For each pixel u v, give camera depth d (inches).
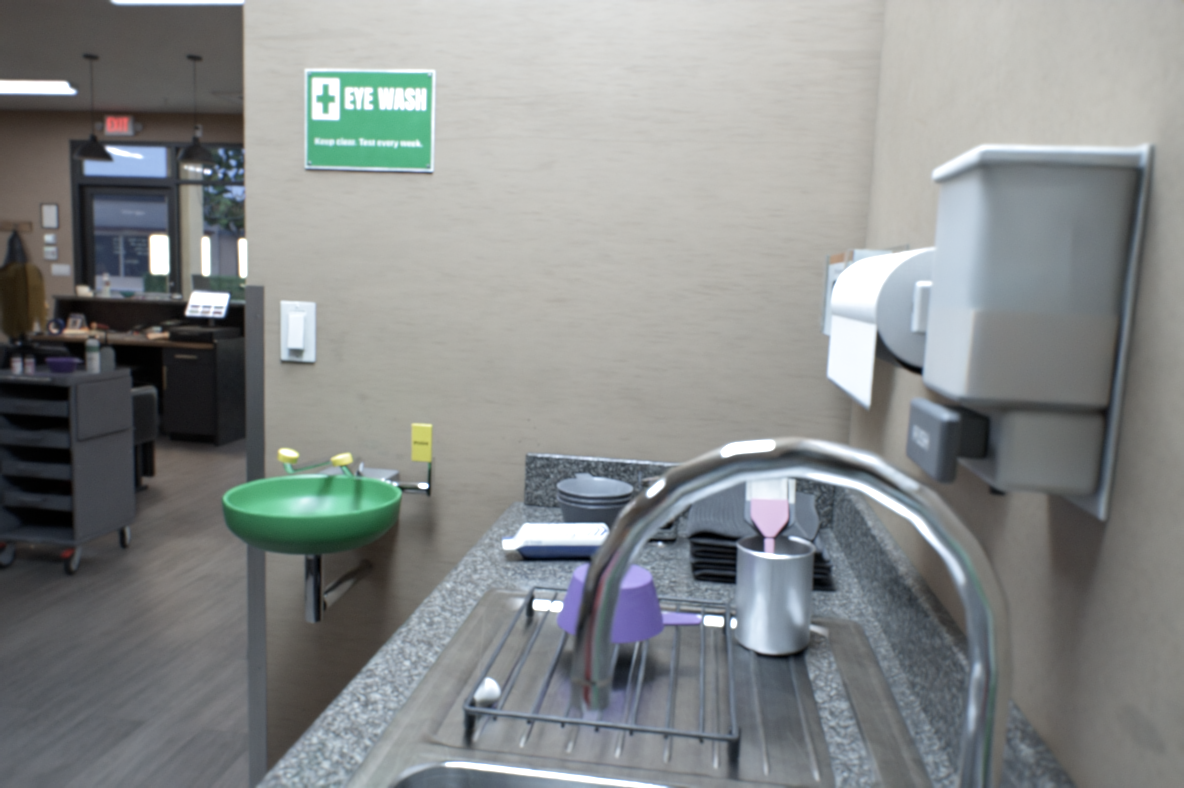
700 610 45.67
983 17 36.20
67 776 90.50
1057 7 28.21
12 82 310.77
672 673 36.16
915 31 48.85
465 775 30.53
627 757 31.71
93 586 143.47
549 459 64.90
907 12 51.29
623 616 39.15
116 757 94.34
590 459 64.48
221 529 177.39
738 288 62.22
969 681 19.90
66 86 308.33
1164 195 20.82
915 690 37.17
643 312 63.36
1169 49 20.99
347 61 64.10
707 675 38.66
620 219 62.77
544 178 63.16
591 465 64.52
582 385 64.64
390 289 65.77
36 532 151.72
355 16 63.61
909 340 30.05
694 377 63.42
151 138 363.11
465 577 49.36
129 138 364.45
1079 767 23.45
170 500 197.45
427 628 42.09
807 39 59.55
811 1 59.22
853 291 35.00
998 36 34.08
